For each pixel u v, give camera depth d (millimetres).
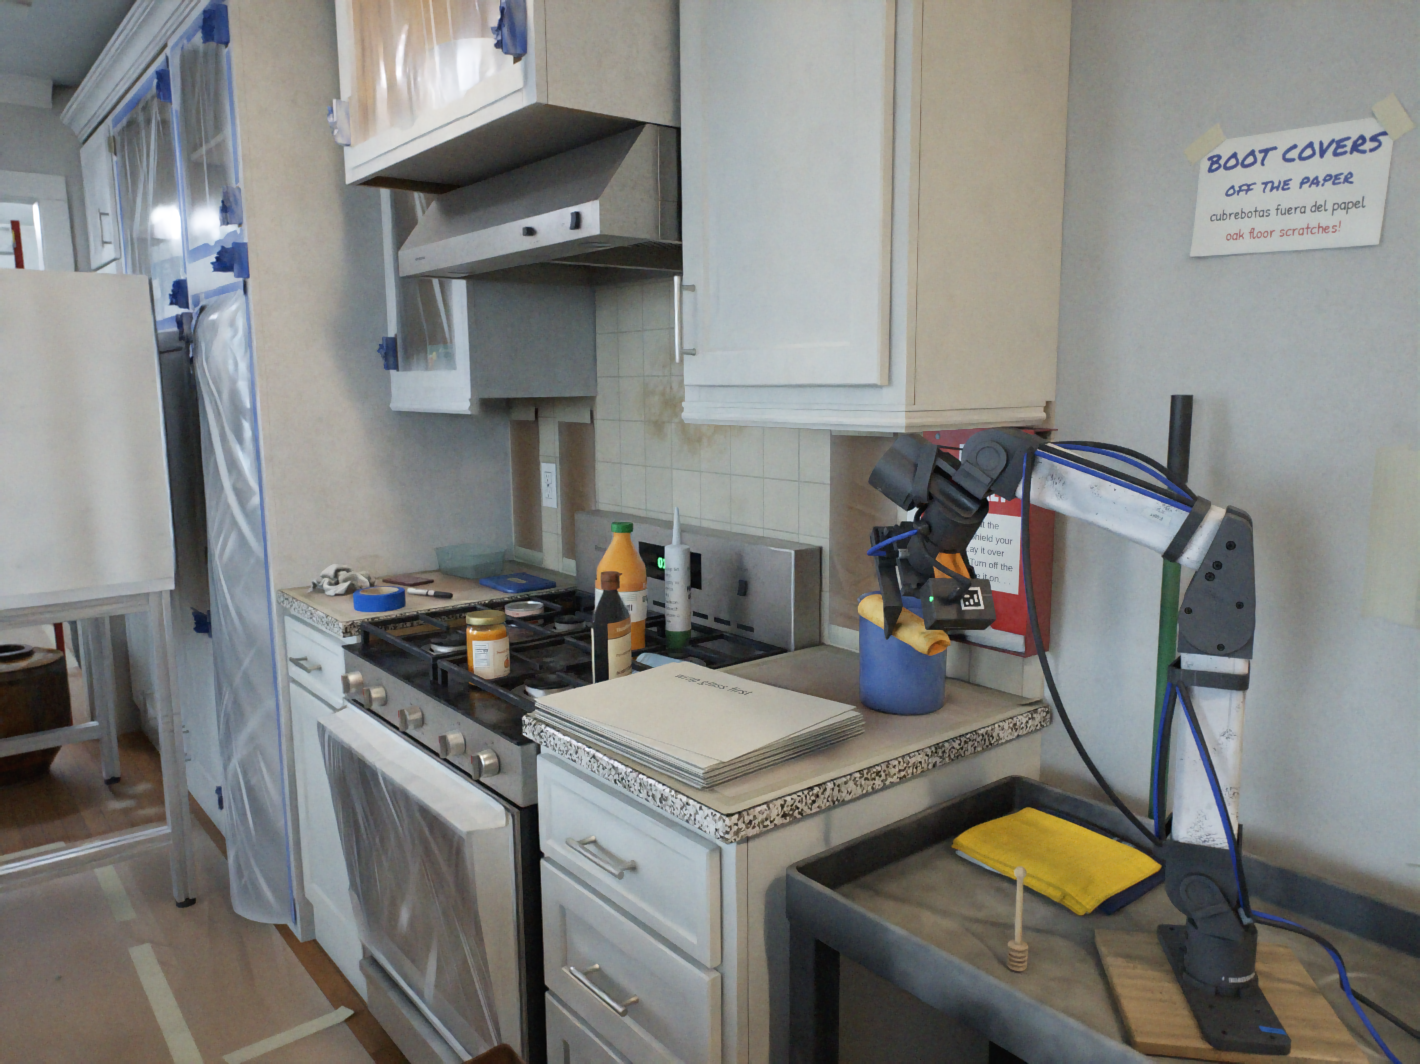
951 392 1350
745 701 1476
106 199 3575
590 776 1438
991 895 1232
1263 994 985
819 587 1904
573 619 2221
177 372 2982
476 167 1976
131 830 3275
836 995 1207
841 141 1315
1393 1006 1009
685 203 1564
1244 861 1219
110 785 3652
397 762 1815
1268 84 1234
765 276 1444
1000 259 1383
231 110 2336
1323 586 1243
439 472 2699
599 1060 1463
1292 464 1257
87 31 3238
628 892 1361
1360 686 1222
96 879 2954
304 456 2479
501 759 1593
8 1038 2236
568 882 1482
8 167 3752
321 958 2539
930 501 1051
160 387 2620
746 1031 1245
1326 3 1178
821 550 1902
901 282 1281
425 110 1711
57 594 2510
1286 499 1266
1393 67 1134
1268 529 1286
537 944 1618
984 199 1348
